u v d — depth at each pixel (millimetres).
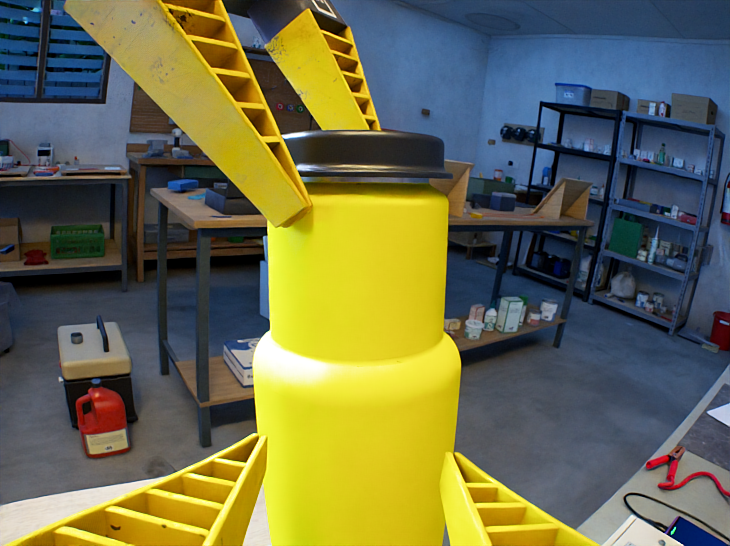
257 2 197
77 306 2623
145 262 3674
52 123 2960
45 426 1496
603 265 4428
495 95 5357
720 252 3423
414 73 4819
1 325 1847
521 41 4968
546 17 4051
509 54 5126
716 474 562
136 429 1647
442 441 154
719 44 3200
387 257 138
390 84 4685
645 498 520
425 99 5000
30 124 2855
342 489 142
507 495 106
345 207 134
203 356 1550
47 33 2765
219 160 129
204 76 117
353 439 138
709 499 508
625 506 507
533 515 96
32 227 3066
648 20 3307
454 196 2157
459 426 2025
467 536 94
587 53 4324
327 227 136
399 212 137
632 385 2536
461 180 2117
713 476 548
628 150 4108
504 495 107
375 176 131
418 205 139
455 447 1864
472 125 5520
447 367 152
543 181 4595
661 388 2506
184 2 125
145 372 2074
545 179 4921
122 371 1600
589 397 2371
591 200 4051
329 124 196
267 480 161
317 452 141
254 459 112
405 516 149
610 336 3337
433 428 148
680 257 3753
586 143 4102
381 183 140
